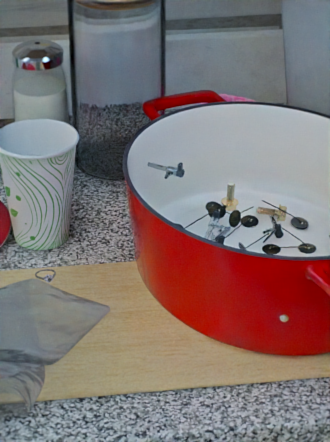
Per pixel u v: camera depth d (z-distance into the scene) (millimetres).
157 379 988
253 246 1153
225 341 1017
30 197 1129
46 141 1174
